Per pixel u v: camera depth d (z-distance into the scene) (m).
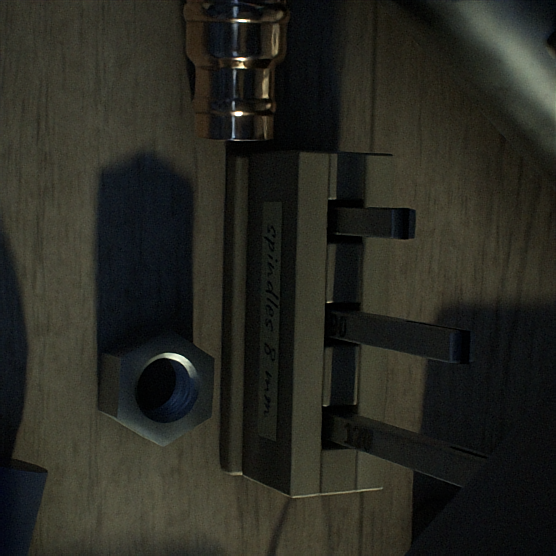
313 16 0.401
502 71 0.375
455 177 0.430
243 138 0.366
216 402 0.393
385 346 0.339
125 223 0.376
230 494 0.397
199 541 0.393
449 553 0.071
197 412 0.372
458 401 0.436
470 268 0.435
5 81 0.356
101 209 0.372
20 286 0.362
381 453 0.341
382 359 0.373
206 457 0.393
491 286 0.440
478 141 0.434
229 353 0.388
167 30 0.378
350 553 0.419
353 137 0.410
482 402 0.441
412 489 0.430
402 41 0.417
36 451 0.367
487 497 0.074
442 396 0.433
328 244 0.362
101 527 0.378
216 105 0.364
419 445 0.325
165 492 0.387
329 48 0.404
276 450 0.369
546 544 0.060
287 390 0.363
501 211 0.440
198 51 0.363
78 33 0.365
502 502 0.071
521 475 0.072
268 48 0.361
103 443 0.377
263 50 0.361
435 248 0.428
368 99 0.412
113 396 0.364
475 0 0.363
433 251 0.428
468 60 0.377
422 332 0.324
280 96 0.397
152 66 0.377
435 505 0.424
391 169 0.370
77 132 0.367
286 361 0.363
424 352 0.323
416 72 0.420
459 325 0.435
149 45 0.376
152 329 0.374
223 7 0.356
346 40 0.407
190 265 0.386
